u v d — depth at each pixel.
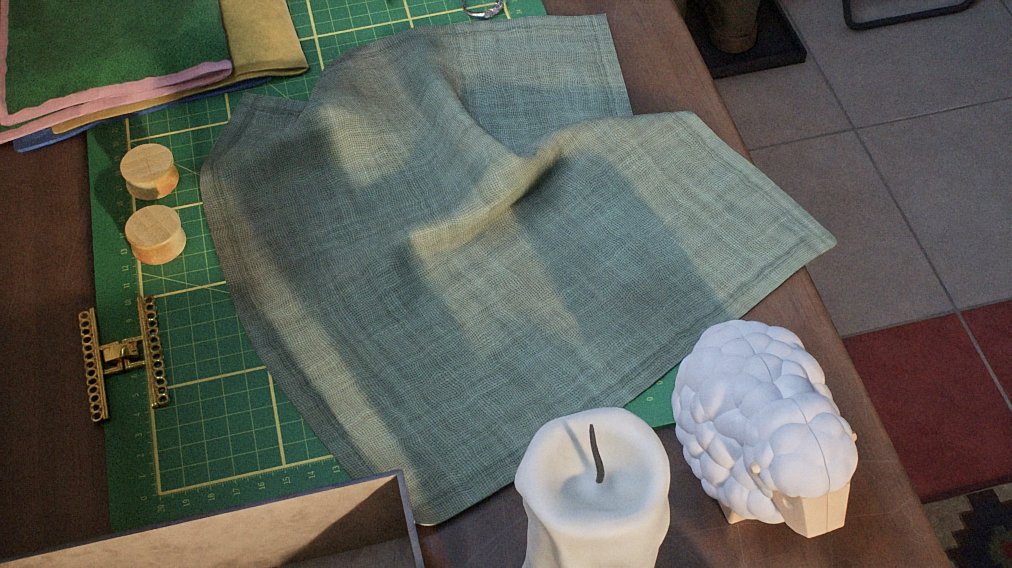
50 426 0.541
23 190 0.624
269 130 0.637
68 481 0.525
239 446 0.529
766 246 0.586
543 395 0.538
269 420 0.536
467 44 0.670
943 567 0.489
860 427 0.528
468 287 0.574
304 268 0.583
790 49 1.943
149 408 0.542
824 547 0.496
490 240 0.590
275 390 0.545
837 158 1.811
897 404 1.562
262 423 0.535
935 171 1.790
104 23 0.663
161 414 0.540
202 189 0.613
